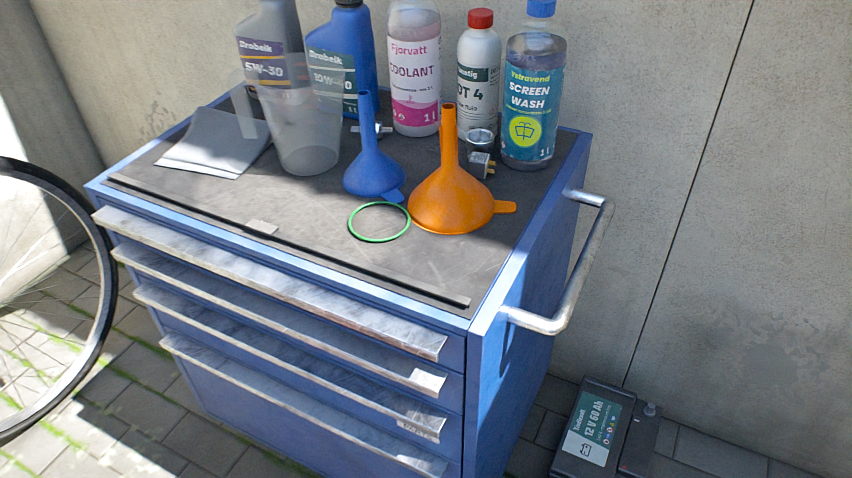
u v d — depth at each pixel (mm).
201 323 904
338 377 822
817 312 1018
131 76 1543
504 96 807
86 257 1876
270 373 971
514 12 944
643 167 1007
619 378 1373
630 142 989
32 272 1796
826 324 1024
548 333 705
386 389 805
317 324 775
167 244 794
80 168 1846
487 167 848
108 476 1312
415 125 917
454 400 744
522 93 773
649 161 994
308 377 837
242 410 1155
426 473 852
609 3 866
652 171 1003
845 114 806
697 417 1329
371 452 977
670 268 1110
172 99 1520
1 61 1540
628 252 1134
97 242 1486
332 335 760
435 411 776
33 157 1696
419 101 889
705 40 835
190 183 859
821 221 916
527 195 813
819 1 740
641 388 1358
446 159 739
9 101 1589
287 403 945
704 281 1092
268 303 806
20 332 1643
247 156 898
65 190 1381
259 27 941
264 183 853
